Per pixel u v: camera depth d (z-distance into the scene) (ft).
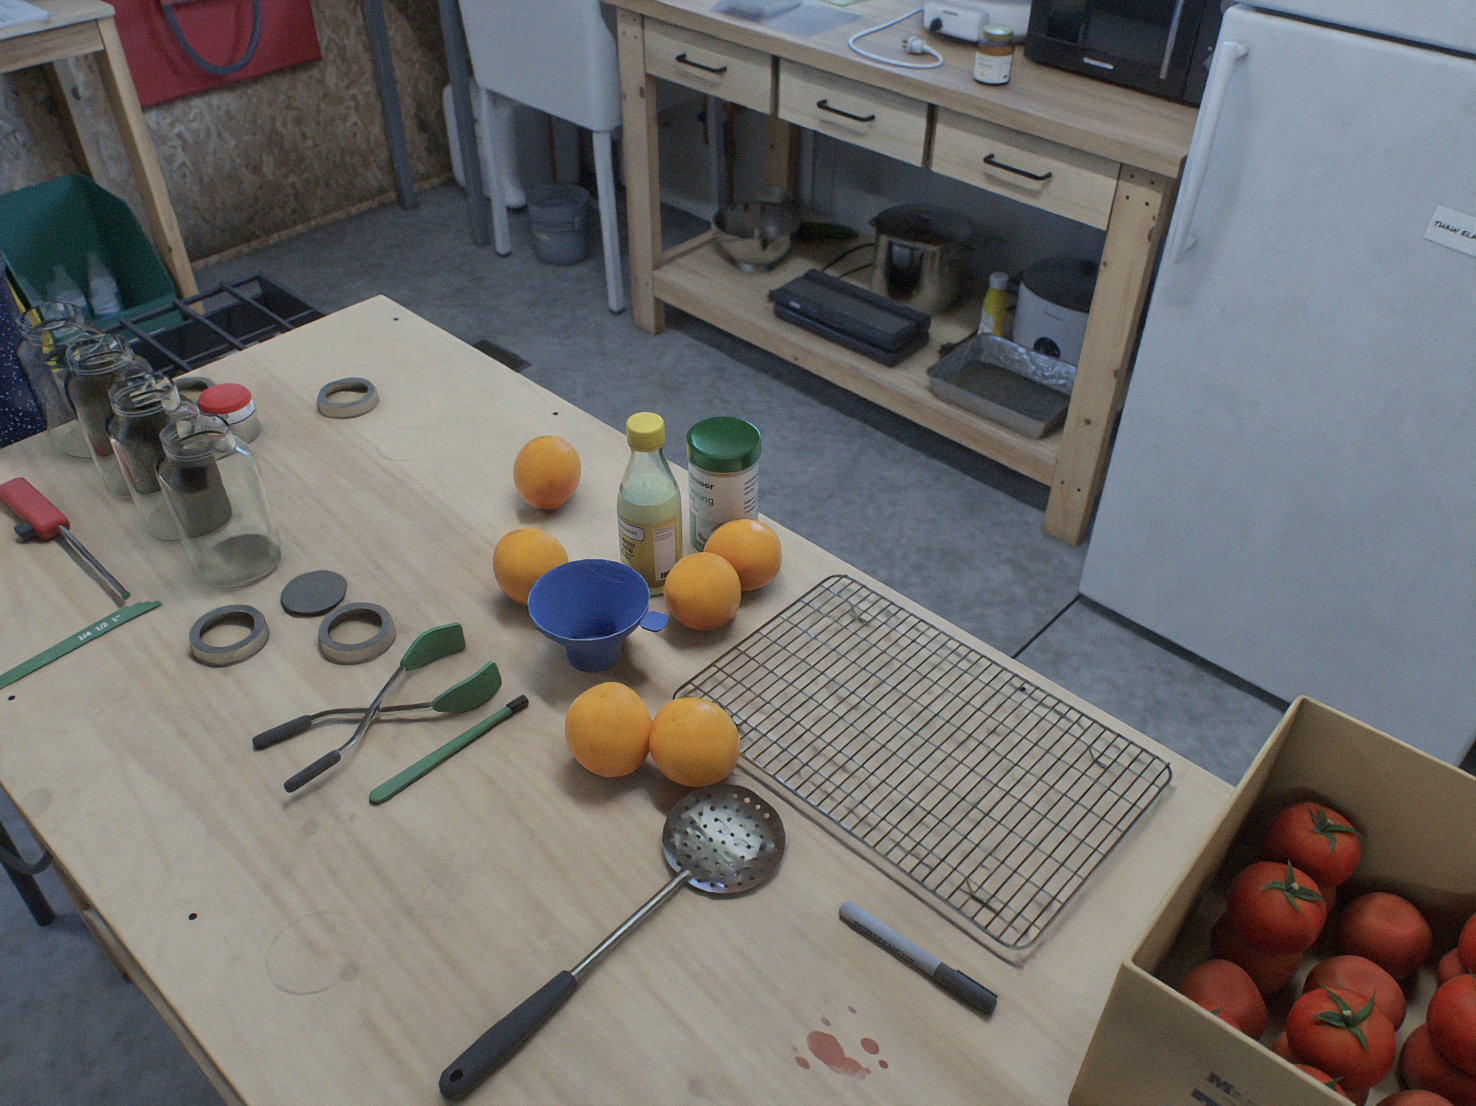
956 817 3.473
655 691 3.841
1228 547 7.229
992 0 8.144
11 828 6.837
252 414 4.826
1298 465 6.662
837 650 3.990
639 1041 2.948
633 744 3.434
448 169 13.632
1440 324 5.803
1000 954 3.139
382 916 3.208
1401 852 3.036
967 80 7.717
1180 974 3.071
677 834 3.384
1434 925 3.081
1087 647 8.034
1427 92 5.377
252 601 4.146
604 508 4.559
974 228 10.534
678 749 3.376
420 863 3.337
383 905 3.234
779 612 4.053
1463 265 5.610
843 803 3.508
